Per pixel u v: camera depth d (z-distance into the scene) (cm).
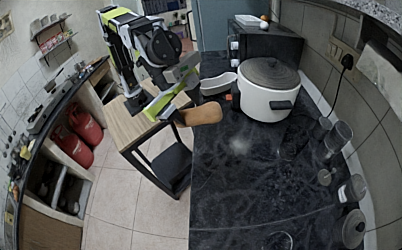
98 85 190.9
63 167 94.2
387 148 16.3
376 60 10.0
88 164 139.5
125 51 44.4
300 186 35.5
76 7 113.5
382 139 18.7
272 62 42.5
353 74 27.7
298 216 29.9
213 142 50.3
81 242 78.6
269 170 40.9
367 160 24.7
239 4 81.2
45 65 92.4
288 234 27.2
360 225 14.7
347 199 23.0
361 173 26.7
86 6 133.9
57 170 91.8
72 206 100.7
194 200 37.9
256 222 31.5
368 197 20.6
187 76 35.5
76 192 115.2
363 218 16.7
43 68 90.1
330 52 36.5
